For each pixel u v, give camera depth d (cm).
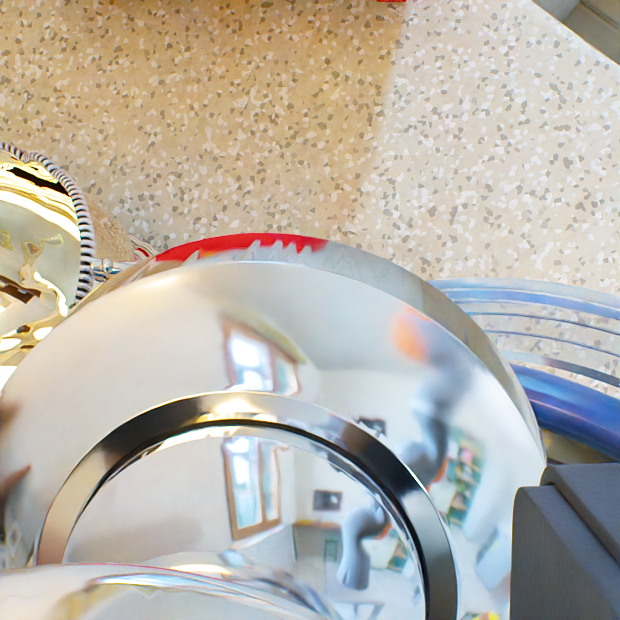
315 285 13.2
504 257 44.9
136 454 12.9
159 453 12.6
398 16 47.4
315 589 11.5
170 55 50.0
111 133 50.3
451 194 45.8
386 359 13.1
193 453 12.4
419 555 13.0
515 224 45.0
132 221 49.4
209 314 13.2
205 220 48.5
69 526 13.2
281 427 12.8
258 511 12.0
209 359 13.0
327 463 12.5
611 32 138.2
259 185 48.1
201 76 49.5
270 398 12.7
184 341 13.1
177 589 7.4
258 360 12.9
